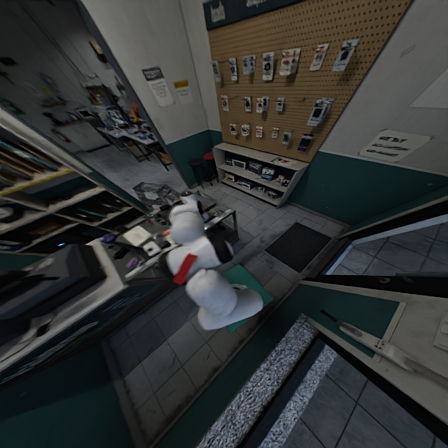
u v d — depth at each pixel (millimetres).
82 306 659
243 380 761
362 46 700
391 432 827
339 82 842
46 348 699
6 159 1030
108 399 947
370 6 612
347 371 996
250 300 419
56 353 818
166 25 1080
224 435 587
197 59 1292
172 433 828
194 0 980
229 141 1864
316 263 1505
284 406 606
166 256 312
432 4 544
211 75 1327
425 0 546
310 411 904
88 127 4077
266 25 848
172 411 962
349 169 1206
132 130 3130
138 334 1263
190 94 1515
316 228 1789
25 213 1281
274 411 601
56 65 3276
